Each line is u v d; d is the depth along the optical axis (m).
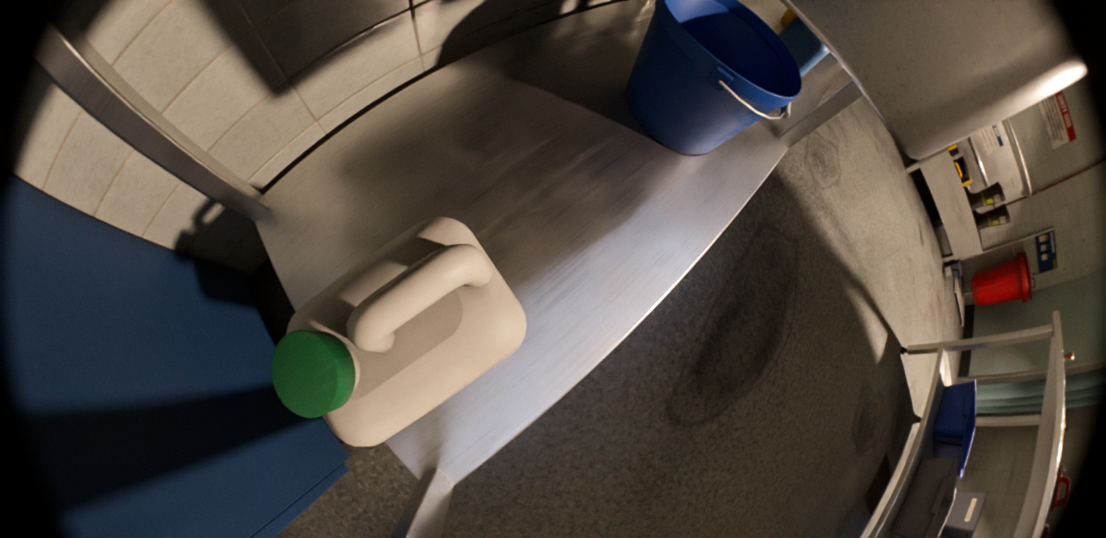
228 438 0.231
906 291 0.975
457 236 0.223
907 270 1.011
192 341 0.256
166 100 0.150
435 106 0.477
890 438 0.790
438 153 0.462
